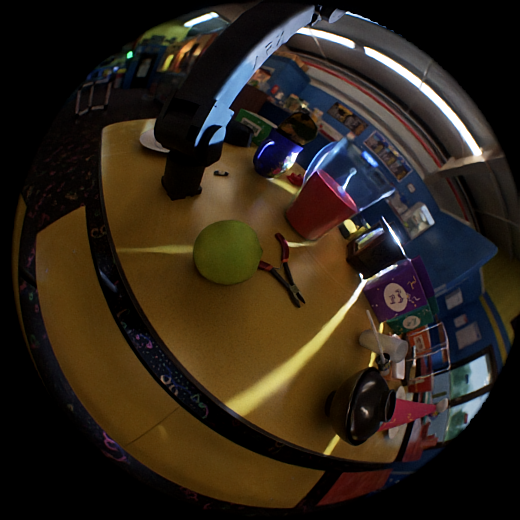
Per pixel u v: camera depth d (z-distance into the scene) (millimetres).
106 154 136
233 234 129
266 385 134
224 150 344
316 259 300
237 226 136
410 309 265
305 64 2002
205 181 242
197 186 200
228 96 97
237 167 325
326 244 357
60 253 166
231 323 154
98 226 583
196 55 1246
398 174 2893
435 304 268
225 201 243
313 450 94
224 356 131
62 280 156
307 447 96
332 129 3377
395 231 1630
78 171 496
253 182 324
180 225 176
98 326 201
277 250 251
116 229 121
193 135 114
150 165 189
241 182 298
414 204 2966
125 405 139
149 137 207
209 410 506
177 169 153
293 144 276
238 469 147
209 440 193
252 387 126
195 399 510
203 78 67
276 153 294
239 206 255
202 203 214
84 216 259
